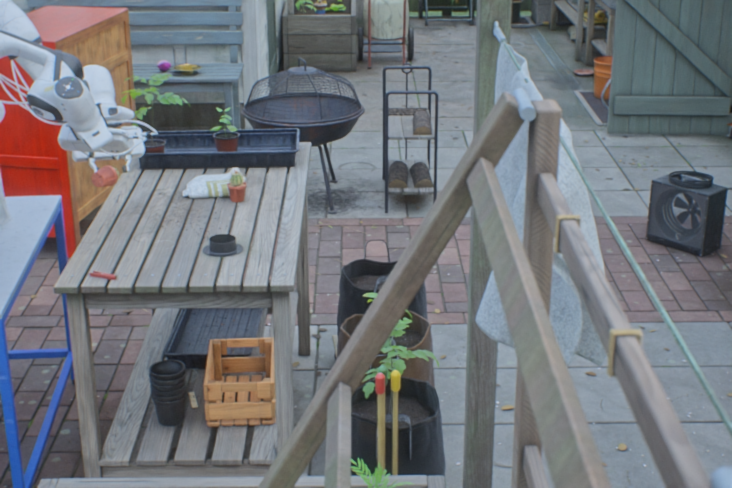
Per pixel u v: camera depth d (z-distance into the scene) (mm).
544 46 9683
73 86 2990
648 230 5515
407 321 3241
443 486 2594
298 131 4128
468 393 2497
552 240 985
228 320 4090
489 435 2533
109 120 3360
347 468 904
